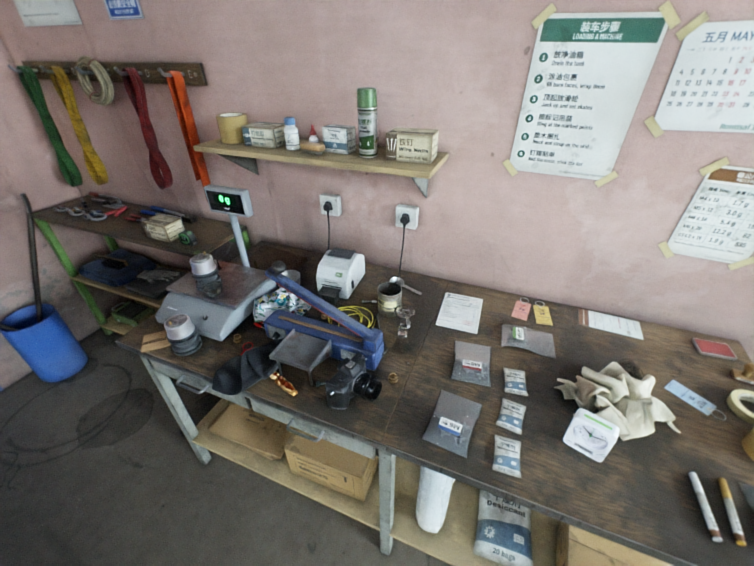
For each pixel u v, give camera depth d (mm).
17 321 2043
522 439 897
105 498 1575
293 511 1525
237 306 1207
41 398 2025
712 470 828
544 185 1162
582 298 1319
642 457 855
